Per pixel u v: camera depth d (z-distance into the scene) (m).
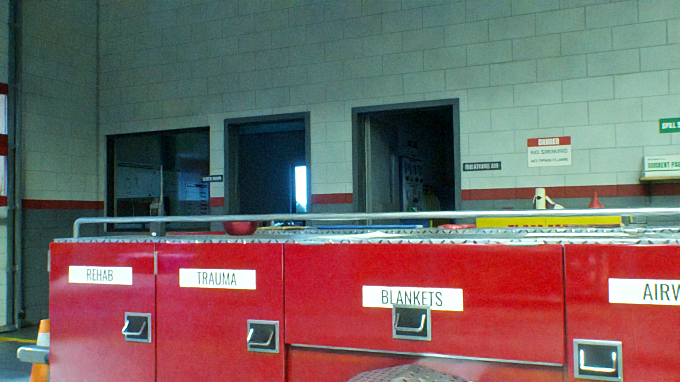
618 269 1.599
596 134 5.234
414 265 1.814
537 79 5.439
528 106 5.462
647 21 5.109
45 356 3.395
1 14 6.238
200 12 6.894
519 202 5.465
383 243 1.857
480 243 1.747
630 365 1.581
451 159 10.391
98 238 2.376
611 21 5.217
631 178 5.117
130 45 7.276
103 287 2.279
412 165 7.644
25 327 6.432
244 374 2.030
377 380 1.689
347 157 6.132
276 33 6.500
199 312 2.108
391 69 5.980
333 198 6.177
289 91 6.415
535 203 5.242
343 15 6.201
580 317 1.631
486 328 1.725
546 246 1.671
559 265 1.656
